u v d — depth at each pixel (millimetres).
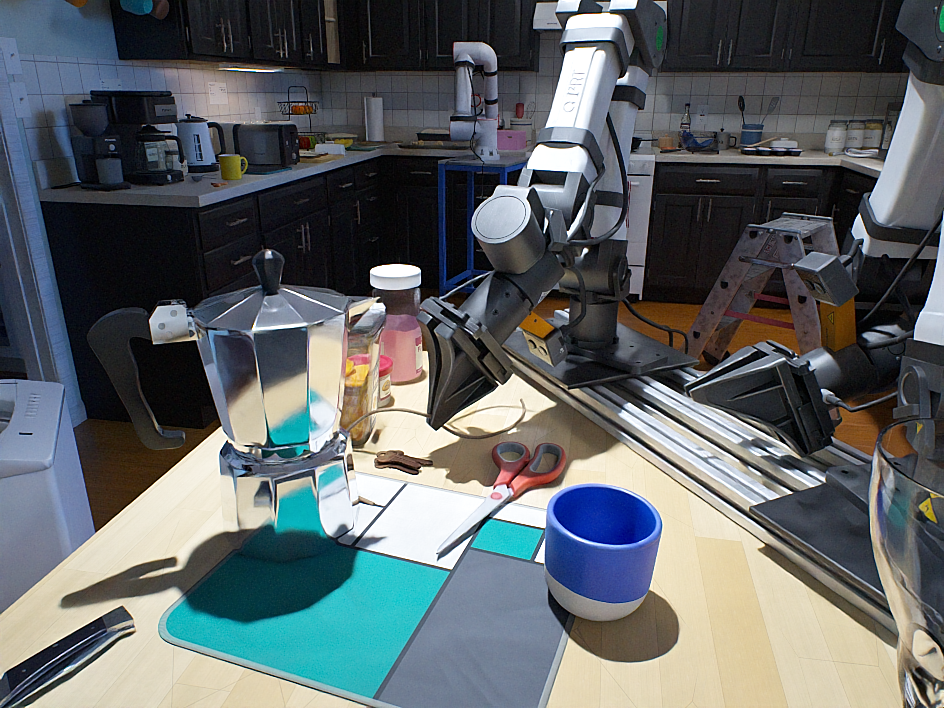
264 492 546
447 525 615
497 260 661
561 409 842
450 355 671
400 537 598
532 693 446
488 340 674
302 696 444
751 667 469
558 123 735
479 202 4442
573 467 713
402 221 4575
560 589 500
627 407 776
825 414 642
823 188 4076
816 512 575
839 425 2888
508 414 828
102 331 506
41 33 2548
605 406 780
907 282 651
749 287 3279
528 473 680
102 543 590
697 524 622
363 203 4183
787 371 635
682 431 772
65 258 2653
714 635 496
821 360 654
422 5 4396
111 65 2907
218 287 2703
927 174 590
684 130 4550
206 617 507
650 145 4650
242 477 548
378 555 575
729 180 4133
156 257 2583
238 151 3364
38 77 2545
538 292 700
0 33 2381
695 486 663
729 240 4251
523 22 4308
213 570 556
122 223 2559
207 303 541
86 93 2779
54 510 1298
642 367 850
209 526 614
